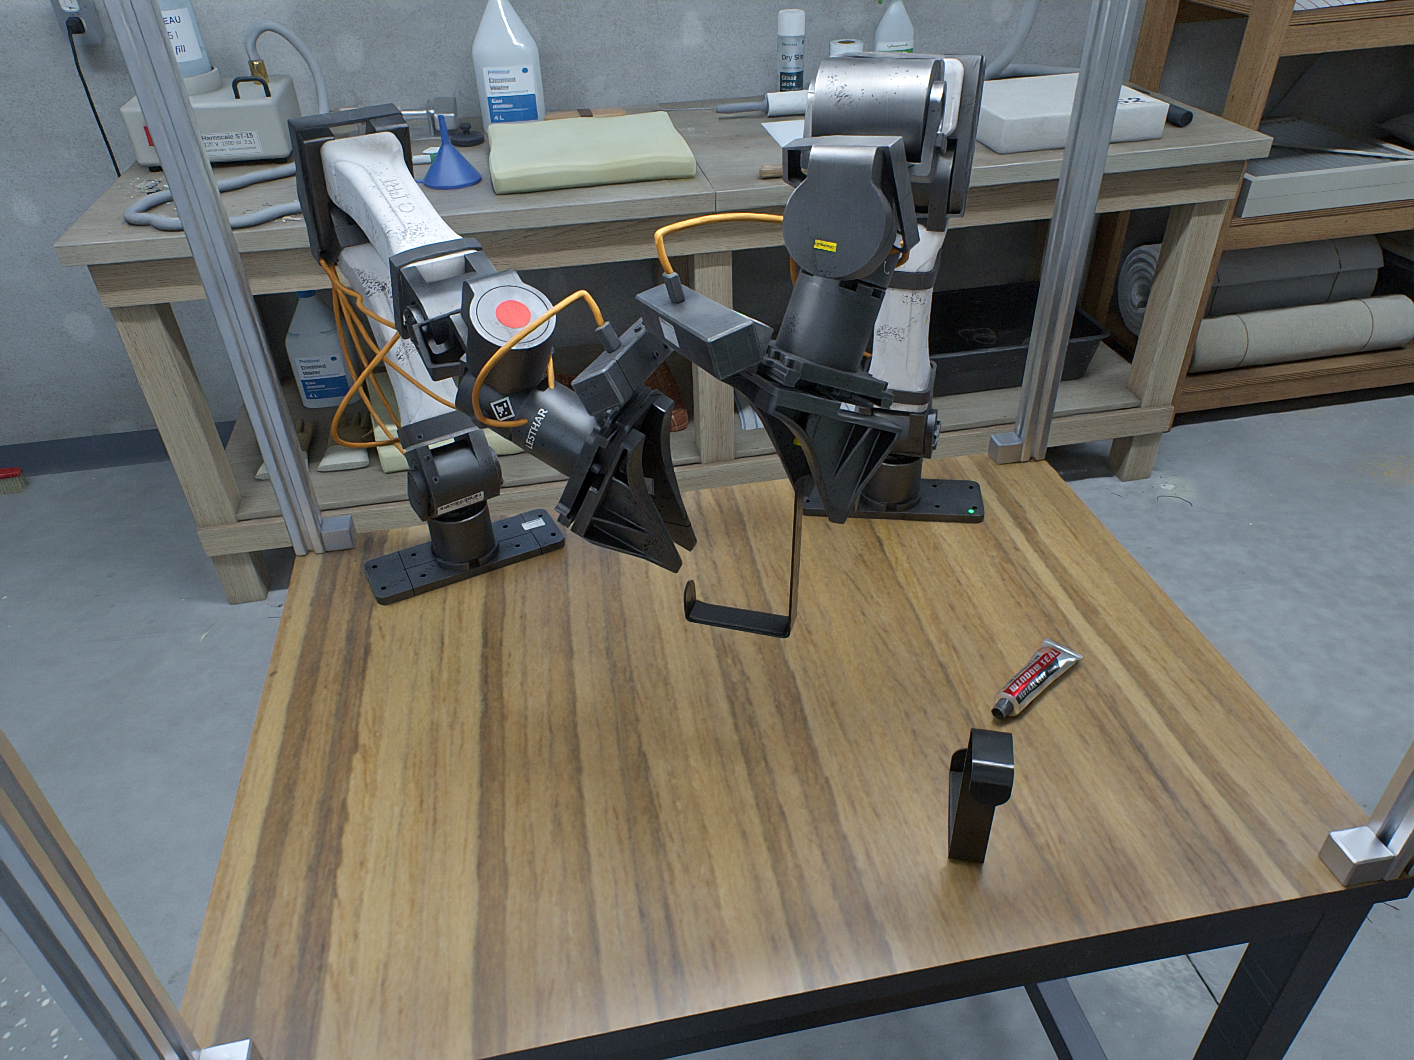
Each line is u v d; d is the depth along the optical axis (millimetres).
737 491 1135
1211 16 2620
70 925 488
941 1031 1452
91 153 2363
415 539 1077
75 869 495
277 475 999
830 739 828
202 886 1687
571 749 827
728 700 867
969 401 2487
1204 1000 1481
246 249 1818
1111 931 683
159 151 817
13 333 2559
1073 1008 1251
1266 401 2802
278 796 797
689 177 1987
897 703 859
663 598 983
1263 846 735
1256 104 2291
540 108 2296
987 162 2016
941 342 2757
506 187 1925
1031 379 1126
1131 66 2716
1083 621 939
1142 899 702
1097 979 1510
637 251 1983
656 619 958
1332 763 1832
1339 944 774
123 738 1966
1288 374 2759
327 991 664
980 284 3002
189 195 845
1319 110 2896
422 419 926
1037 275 2887
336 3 2283
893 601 970
